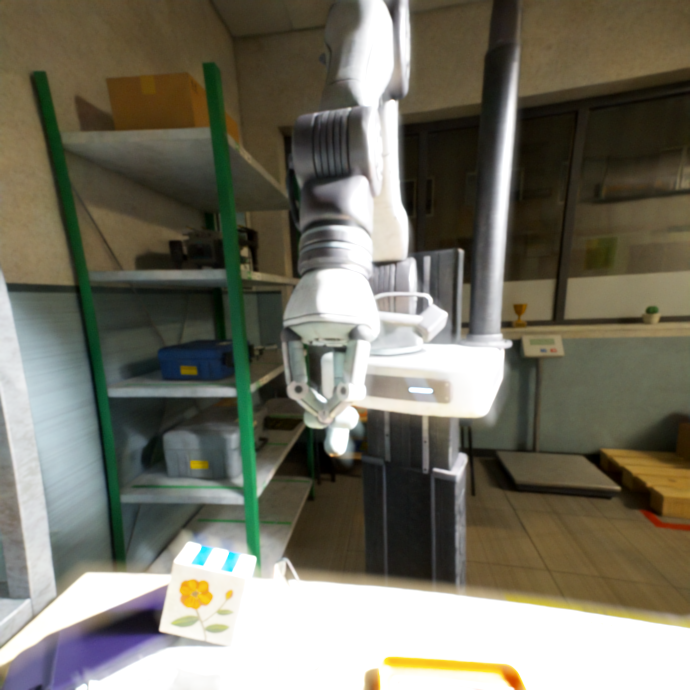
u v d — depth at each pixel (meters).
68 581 1.268
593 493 2.262
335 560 1.780
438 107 2.458
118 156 1.281
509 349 2.648
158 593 0.475
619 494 2.322
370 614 0.451
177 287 1.822
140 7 1.673
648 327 2.510
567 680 0.384
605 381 2.603
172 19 1.896
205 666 0.401
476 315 0.650
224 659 0.406
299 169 0.293
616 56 2.305
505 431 2.752
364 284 0.278
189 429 1.487
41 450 1.161
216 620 0.416
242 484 1.412
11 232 1.090
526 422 2.721
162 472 1.544
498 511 2.138
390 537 0.824
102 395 1.327
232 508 1.987
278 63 2.547
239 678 0.387
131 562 1.538
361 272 0.280
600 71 2.325
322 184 0.284
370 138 0.276
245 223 2.624
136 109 1.273
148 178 1.498
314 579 1.674
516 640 0.421
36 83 1.171
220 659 0.407
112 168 1.396
